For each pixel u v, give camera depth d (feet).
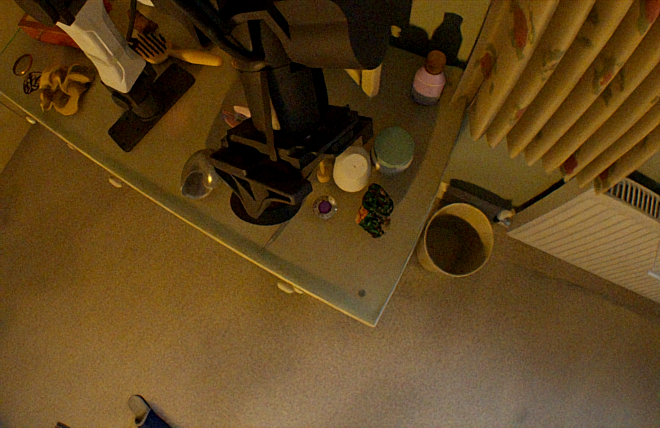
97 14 1.552
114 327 4.329
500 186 2.877
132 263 4.663
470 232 3.225
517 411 2.379
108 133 2.490
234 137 1.075
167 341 4.065
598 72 0.954
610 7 0.732
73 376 4.151
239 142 1.066
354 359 3.363
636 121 0.905
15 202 5.738
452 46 1.943
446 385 2.881
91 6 1.499
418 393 2.952
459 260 3.401
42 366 4.325
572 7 0.859
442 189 3.592
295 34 0.775
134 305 4.393
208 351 3.877
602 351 2.176
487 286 3.198
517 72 1.235
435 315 3.280
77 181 5.519
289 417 3.264
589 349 2.291
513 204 2.982
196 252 4.477
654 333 1.790
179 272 4.425
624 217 1.512
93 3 1.502
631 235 1.577
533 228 2.539
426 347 3.159
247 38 0.895
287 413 3.293
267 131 0.936
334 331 3.573
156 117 2.416
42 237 5.271
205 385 3.694
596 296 2.542
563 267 2.900
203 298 4.189
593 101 1.043
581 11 0.816
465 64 1.991
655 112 0.808
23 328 4.674
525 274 3.073
